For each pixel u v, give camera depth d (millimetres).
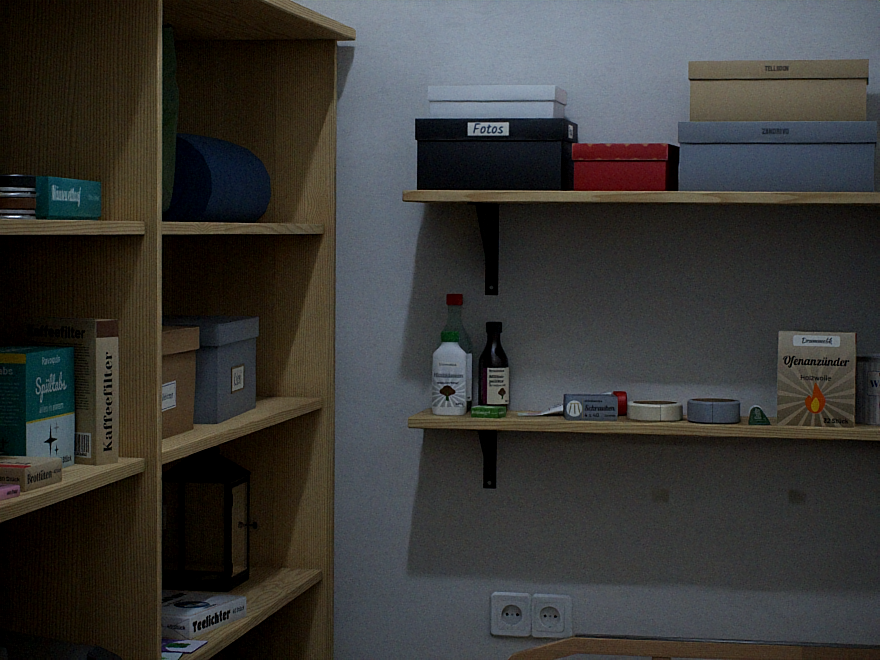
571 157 3512
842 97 3291
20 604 2707
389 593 3691
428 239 3645
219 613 3108
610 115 3572
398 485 3678
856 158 3276
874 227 3496
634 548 3602
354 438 3689
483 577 3657
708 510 3574
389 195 3655
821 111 3299
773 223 3528
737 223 3540
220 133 3649
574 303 3601
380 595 3695
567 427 3433
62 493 2371
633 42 3558
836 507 3532
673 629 3596
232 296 3659
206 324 3117
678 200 3319
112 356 2588
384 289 3665
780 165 3303
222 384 3159
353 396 3686
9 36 2670
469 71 3616
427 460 3666
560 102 3463
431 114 3442
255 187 3428
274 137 3630
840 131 3276
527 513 3636
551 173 3384
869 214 3496
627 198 3334
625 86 3565
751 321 3543
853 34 3486
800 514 3544
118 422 2604
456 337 3520
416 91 3636
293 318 3640
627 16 3558
